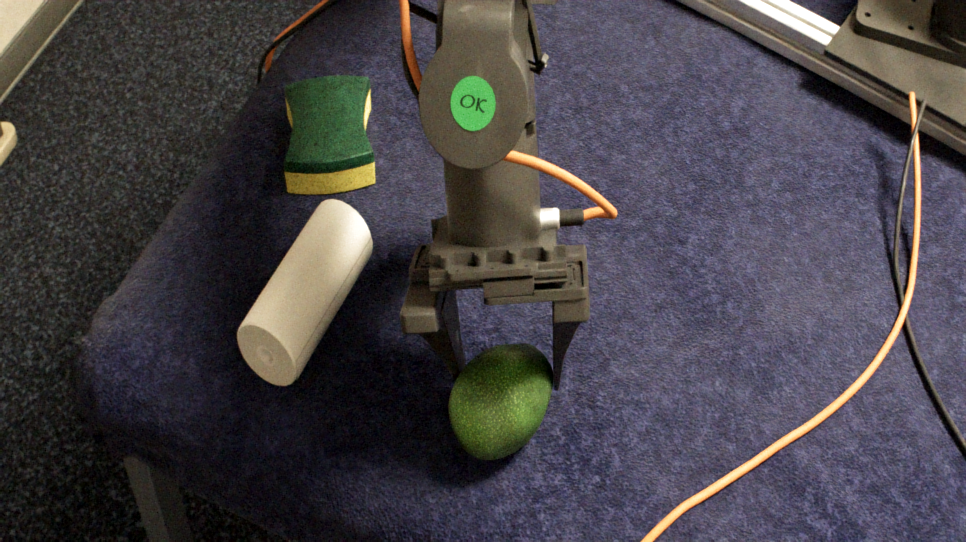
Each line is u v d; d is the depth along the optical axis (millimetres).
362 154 879
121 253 1718
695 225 910
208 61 2001
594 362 821
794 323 854
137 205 1780
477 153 600
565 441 775
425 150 930
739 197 934
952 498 778
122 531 1440
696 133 975
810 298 875
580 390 804
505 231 679
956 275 900
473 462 759
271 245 854
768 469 781
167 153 1855
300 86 919
